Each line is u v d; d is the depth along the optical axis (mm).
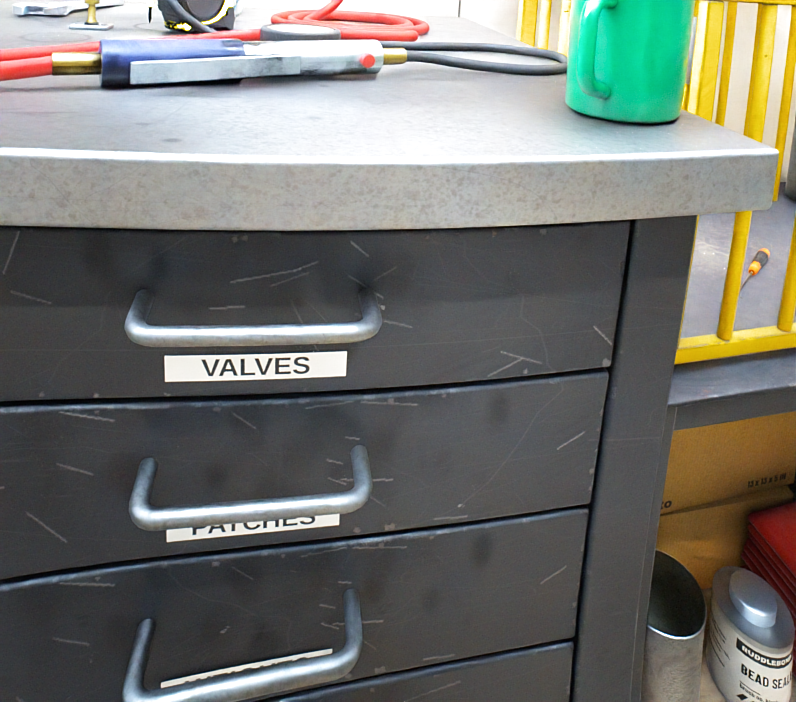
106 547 332
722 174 351
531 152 335
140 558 337
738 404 557
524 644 394
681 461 767
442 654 382
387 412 358
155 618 341
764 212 972
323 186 306
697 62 547
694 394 541
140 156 289
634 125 403
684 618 699
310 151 314
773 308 681
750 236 879
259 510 307
